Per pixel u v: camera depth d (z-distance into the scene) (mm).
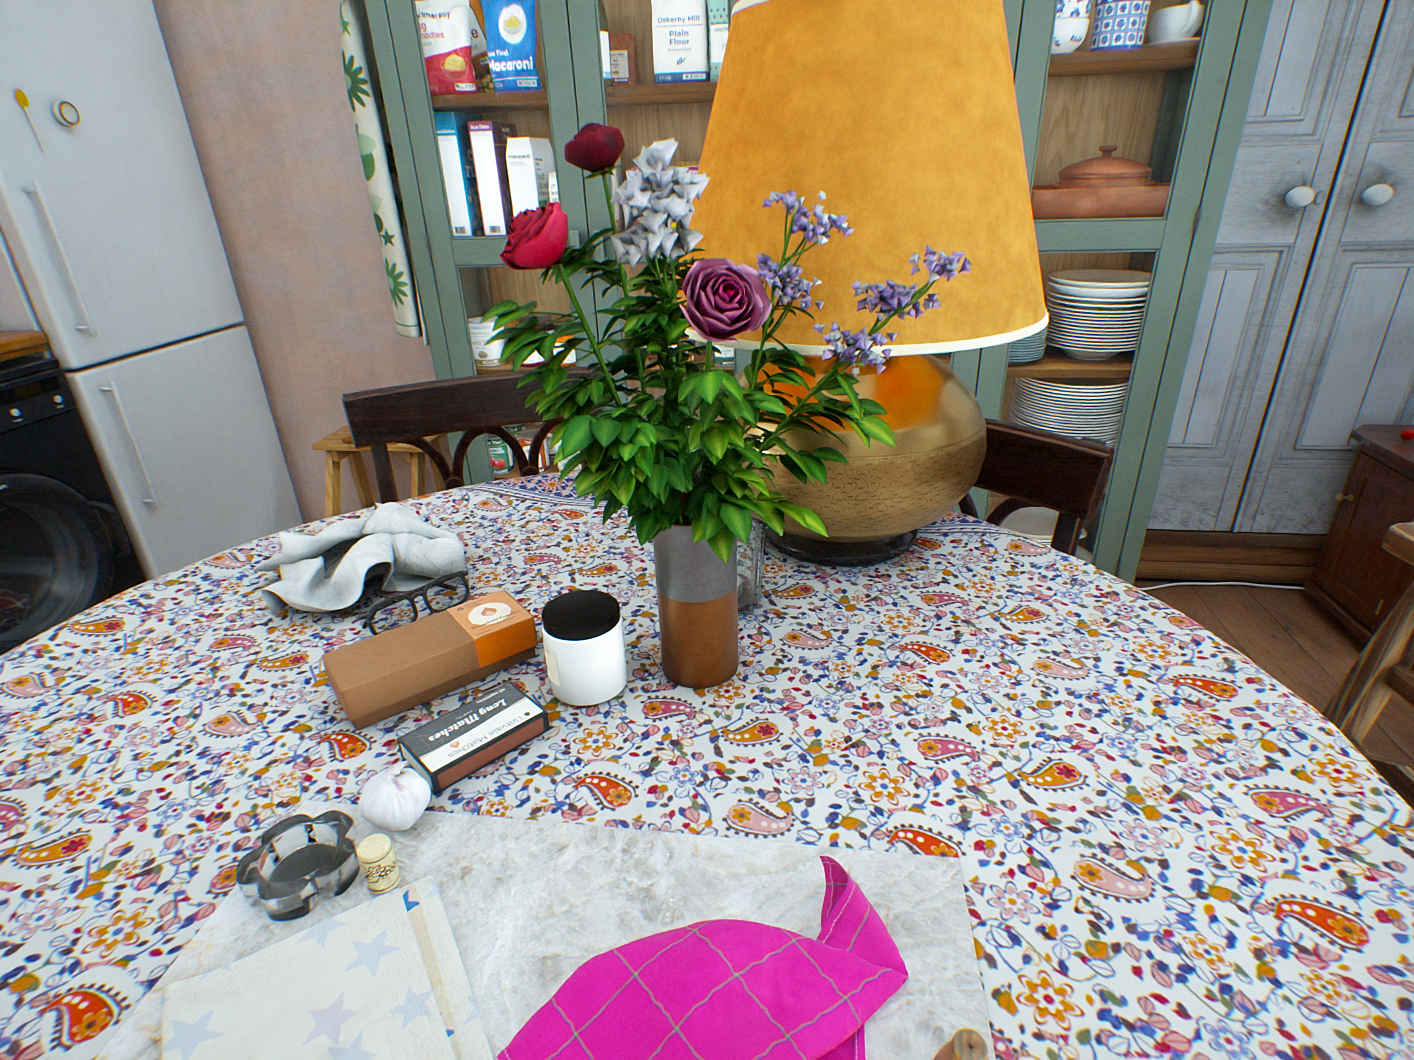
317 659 807
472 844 577
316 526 1078
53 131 1738
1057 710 696
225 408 2267
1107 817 583
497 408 1489
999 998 461
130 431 1909
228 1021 457
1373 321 1972
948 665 763
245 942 509
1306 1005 452
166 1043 441
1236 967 474
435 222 1808
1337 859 542
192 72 2103
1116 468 1822
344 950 497
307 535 992
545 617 705
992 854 556
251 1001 468
